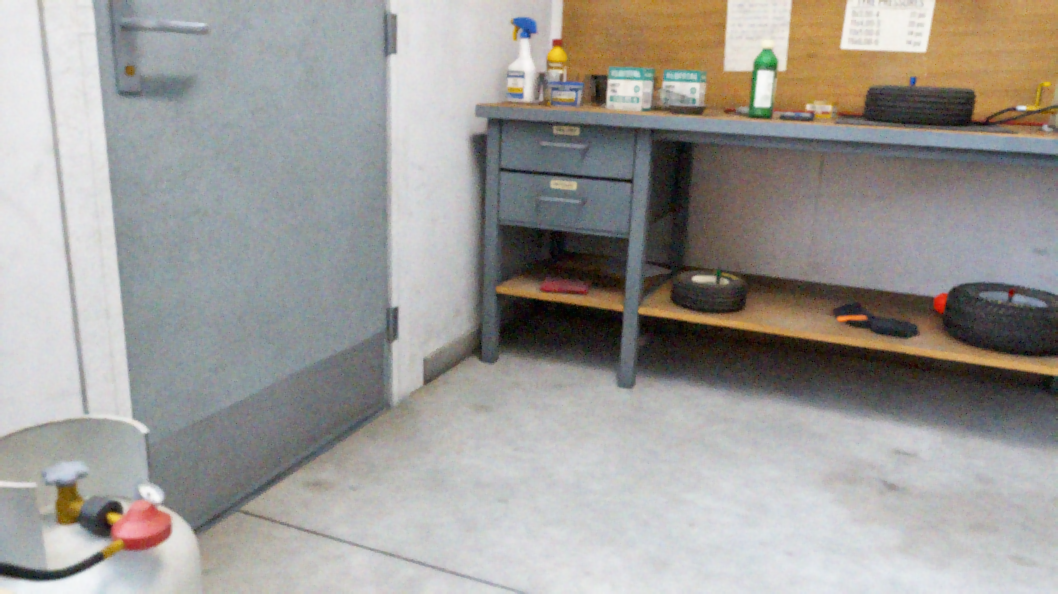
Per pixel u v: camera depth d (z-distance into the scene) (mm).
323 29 1852
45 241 1282
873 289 2826
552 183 2504
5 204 1213
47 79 1244
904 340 2270
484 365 2718
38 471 1125
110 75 1354
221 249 1647
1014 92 2566
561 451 2123
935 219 2755
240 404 1762
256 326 1778
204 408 1664
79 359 1363
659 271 2952
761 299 2637
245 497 1828
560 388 2546
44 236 1279
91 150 1322
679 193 2969
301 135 1831
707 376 2701
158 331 1524
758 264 3014
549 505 1855
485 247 2641
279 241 1811
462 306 2716
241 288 1717
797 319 2430
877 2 2651
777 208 2942
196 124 1541
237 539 1674
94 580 1002
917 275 2816
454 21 2402
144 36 1406
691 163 2951
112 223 1378
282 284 1840
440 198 2470
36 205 1259
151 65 1428
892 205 2796
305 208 1880
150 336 1508
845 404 2513
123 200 1412
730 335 3104
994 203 2678
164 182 1490
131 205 1429
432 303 2515
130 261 1443
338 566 1598
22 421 1287
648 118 2302
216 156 1600
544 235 3314
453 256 2604
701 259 3091
